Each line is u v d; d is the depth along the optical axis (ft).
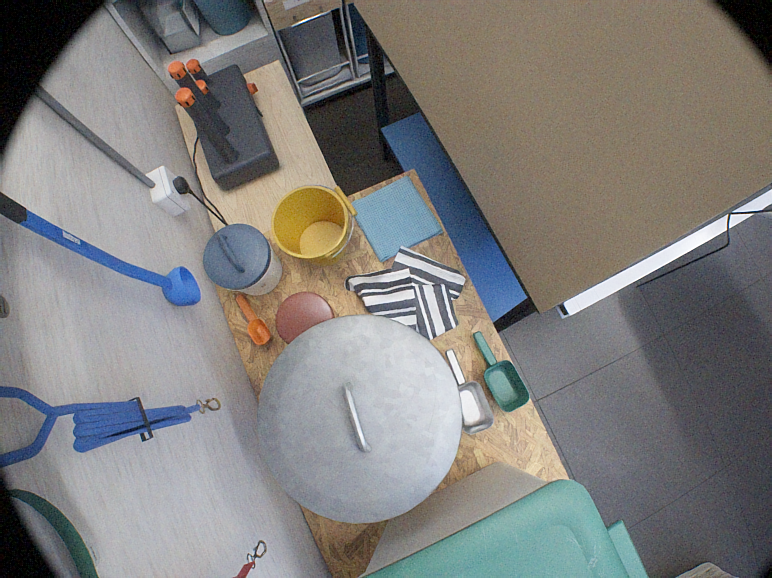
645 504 4.507
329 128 5.411
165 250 2.533
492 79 1.731
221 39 3.930
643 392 4.749
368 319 1.842
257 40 3.939
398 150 4.511
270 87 3.902
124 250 2.025
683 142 0.977
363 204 3.187
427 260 3.131
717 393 4.735
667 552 4.393
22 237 1.280
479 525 1.655
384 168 5.294
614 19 0.967
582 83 1.226
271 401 1.768
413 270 3.103
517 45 1.433
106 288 1.739
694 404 4.715
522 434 2.907
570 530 1.626
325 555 2.758
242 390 2.816
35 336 1.203
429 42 2.126
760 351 4.825
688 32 0.785
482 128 2.073
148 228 2.407
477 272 4.248
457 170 2.788
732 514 4.453
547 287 2.255
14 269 1.192
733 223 2.666
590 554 1.599
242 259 2.661
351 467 1.701
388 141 4.534
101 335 1.577
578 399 4.742
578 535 1.618
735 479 4.534
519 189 2.019
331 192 2.757
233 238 2.692
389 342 1.805
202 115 2.786
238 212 3.651
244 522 2.033
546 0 1.161
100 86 2.355
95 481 1.211
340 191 2.789
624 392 4.752
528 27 1.318
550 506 1.639
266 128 3.812
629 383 4.771
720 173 0.913
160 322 2.113
